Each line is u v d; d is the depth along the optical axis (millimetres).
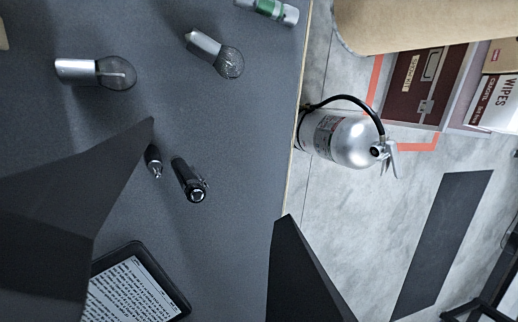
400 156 1488
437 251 2125
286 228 128
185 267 265
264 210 280
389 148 729
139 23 175
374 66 1177
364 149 787
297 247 119
